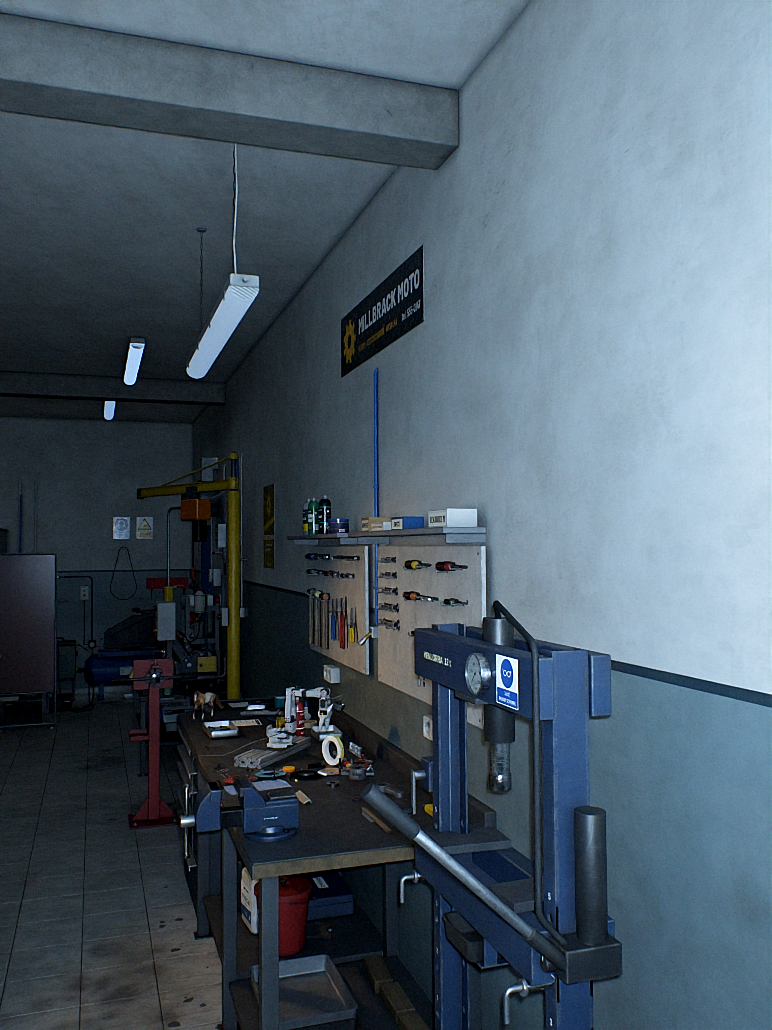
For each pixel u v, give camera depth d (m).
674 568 1.936
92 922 4.274
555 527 2.436
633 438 2.085
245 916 3.787
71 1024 3.361
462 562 2.959
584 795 1.733
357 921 3.828
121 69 2.734
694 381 1.874
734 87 1.761
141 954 3.935
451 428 3.150
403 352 3.644
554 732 1.717
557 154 2.435
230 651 7.024
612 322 2.172
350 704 4.370
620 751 2.131
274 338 6.266
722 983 1.782
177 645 7.687
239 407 7.767
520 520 2.636
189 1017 3.405
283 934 3.501
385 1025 2.998
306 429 5.306
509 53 2.722
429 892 3.333
